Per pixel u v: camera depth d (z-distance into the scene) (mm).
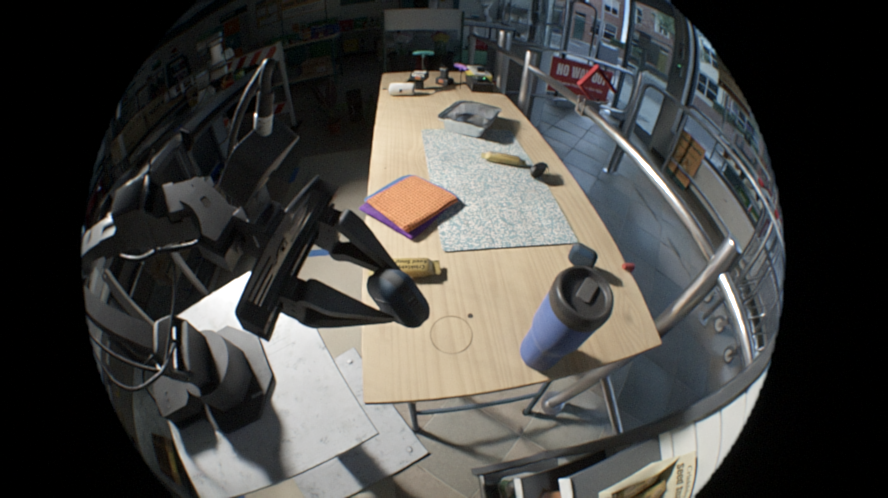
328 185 259
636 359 1150
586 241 587
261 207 191
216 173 1833
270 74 110
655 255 1585
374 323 237
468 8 4248
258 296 204
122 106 1548
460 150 788
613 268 541
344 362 1151
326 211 243
